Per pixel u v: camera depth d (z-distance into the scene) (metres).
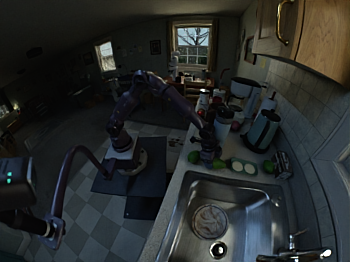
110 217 0.984
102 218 0.960
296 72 0.388
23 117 2.871
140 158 0.707
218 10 1.344
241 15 1.330
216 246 0.352
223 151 0.575
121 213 1.035
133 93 0.398
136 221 0.980
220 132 0.464
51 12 0.484
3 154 0.976
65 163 0.209
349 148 0.111
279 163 0.410
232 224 0.421
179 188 0.435
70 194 1.119
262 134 0.436
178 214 0.352
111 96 3.866
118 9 1.139
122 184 0.607
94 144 1.905
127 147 0.584
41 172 1.302
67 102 4.129
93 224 0.887
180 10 1.503
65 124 2.557
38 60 1.973
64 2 0.459
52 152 1.710
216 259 0.305
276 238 0.218
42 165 1.424
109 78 3.508
